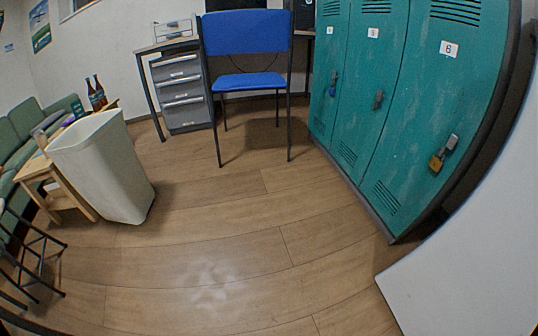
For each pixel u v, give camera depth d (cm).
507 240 8.3
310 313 41.5
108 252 50.9
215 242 63.3
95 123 56.3
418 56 33.5
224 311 42.0
